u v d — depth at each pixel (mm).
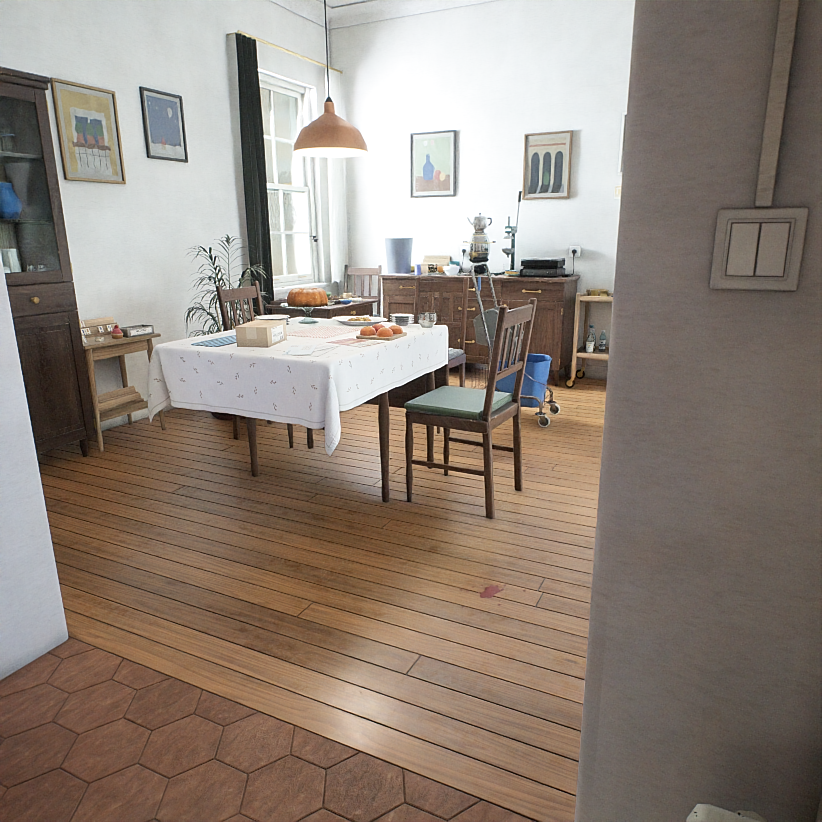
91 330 3826
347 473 3323
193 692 1739
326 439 2344
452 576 2317
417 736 1581
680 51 650
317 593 2214
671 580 788
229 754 1531
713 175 664
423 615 2081
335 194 5870
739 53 629
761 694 773
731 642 774
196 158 4532
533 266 5075
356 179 5966
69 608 2136
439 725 1616
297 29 5350
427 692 1732
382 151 5784
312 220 5929
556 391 5006
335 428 2329
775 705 769
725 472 730
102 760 1516
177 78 4308
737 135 646
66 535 2658
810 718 755
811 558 712
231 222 4912
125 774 1476
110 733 1598
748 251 653
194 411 4517
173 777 1467
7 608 1787
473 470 2767
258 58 4976
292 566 2395
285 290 5513
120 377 4167
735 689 786
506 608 2117
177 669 1832
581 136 5018
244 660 1868
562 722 1622
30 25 3412
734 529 740
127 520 2794
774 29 612
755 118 636
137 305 4223
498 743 1557
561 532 2651
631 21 4680
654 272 711
